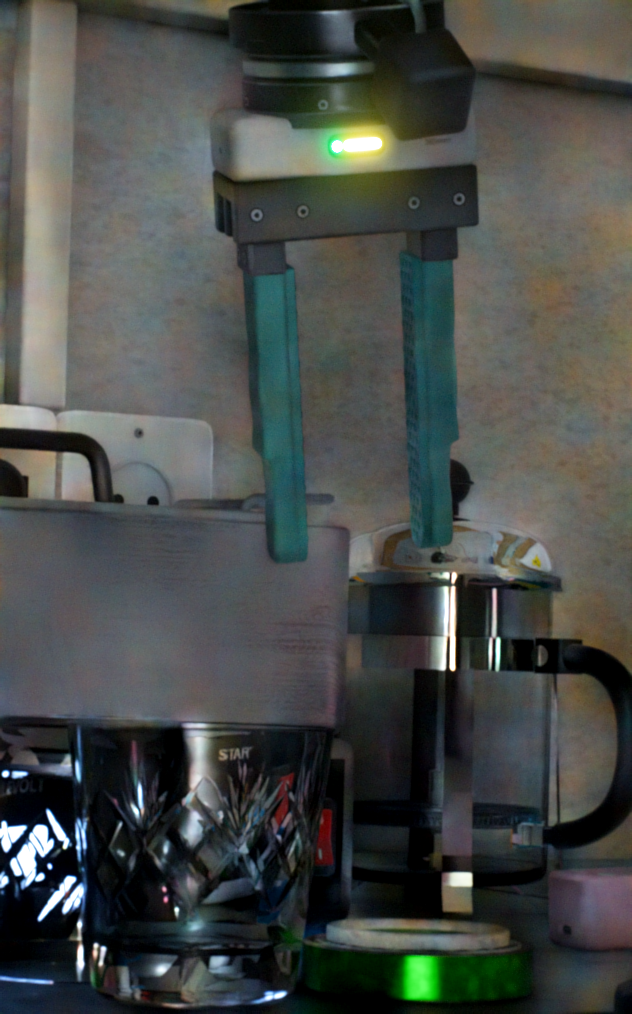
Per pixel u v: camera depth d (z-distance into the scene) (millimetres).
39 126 1355
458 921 908
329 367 1460
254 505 1122
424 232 914
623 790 1110
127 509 983
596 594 1541
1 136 1371
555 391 1532
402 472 1481
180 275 1418
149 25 1414
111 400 1396
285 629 1010
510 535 1148
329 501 1072
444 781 1126
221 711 995
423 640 1132
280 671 1008
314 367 1456
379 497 1473
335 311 1463
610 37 1519
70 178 1363
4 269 1369
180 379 1416
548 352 1531
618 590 1549
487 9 1480
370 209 901
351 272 1469
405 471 1482
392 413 1479
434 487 938
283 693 1008
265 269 906
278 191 892
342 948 860
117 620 976
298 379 919
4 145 1372
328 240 1463
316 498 1068
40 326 1352
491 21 1481
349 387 1466
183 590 989
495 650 1135
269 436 921
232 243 1434
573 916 1035
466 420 1502
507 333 1517
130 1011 818
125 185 1404
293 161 891
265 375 916
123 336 1401
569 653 1130
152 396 1408
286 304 912
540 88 1534
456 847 1123
